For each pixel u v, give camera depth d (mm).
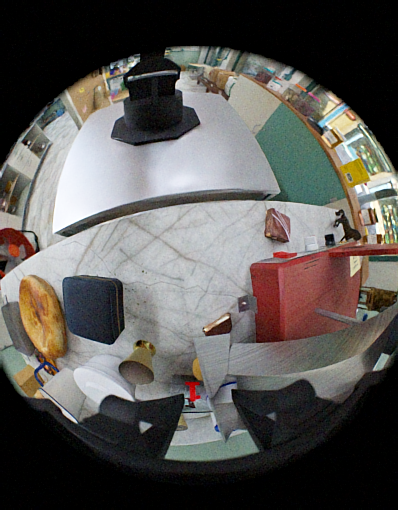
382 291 118
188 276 225
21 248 549
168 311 221
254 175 220
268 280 173
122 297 207
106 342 158
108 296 160
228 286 235
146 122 154
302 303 153
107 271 205
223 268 233
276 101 299
